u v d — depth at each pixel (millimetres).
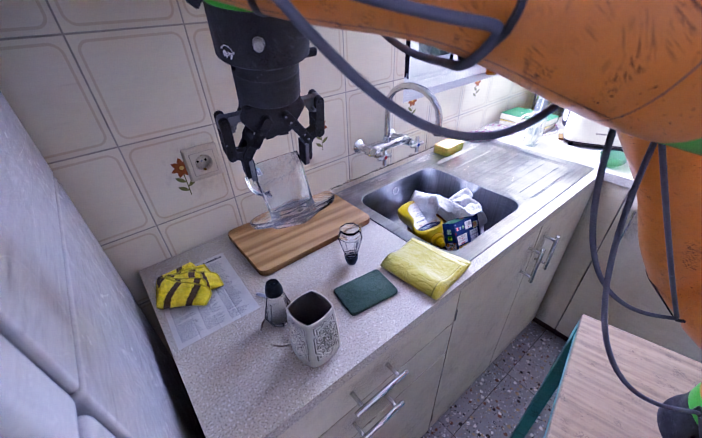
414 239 846
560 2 148
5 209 279
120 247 759
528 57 173
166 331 657
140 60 631
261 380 566
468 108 1396
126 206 729
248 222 932
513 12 147
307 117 919
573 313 1445
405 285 734
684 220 423
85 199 674
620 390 570
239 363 593
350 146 1069
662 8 141
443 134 209
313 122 465
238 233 890
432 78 1280
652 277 532
